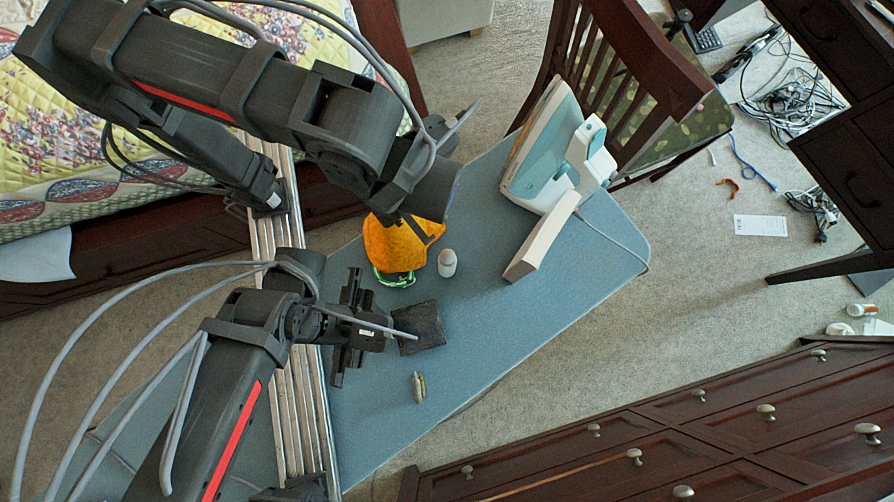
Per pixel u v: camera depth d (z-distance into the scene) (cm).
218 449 31.0
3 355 148.3
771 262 151.8
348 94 29.1
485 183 77.6
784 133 161.5
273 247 72.6
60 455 141.6
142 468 29.3
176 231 115.8
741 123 162.5
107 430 69.9
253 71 28.9
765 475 71.5
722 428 96.8
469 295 73.6
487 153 78.8
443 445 140.9
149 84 30.0
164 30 29.5
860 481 57.0
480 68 168.3
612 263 74.5
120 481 68.3
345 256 75.2
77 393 145.5
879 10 85.6
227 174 53.8
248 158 56.6
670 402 124.8
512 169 66.9
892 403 81.9
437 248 75.3
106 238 110.7
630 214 155.9
